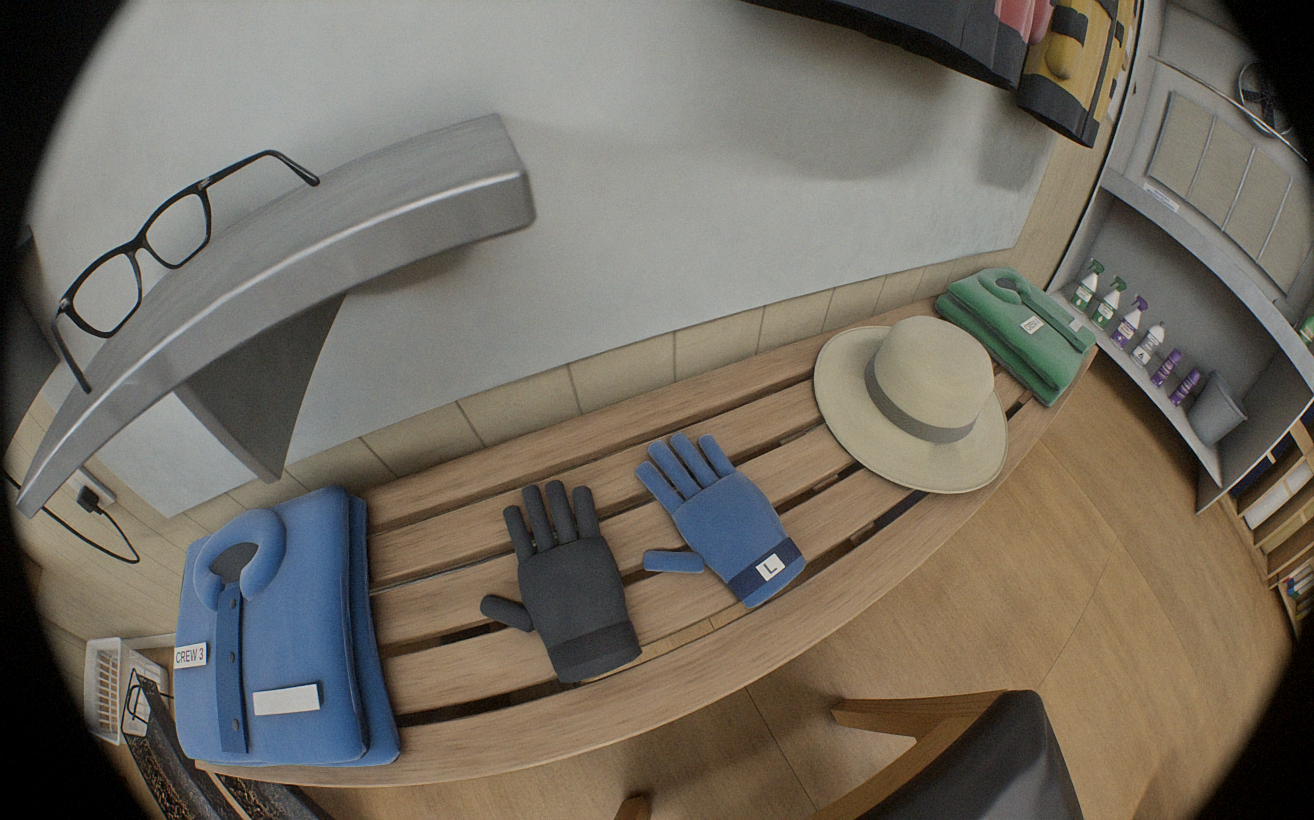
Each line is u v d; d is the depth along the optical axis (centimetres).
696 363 51.5
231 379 9.9
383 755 16.6
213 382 8.6
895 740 44.5
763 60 25.4
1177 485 65.0
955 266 66.0
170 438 18.2
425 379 33.5
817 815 19.1
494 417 42.3
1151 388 80.4
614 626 27.6
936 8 13.7
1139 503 65.8
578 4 17.6
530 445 42.8
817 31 24.2
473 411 40.2
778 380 49.7
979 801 11.0
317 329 18.6
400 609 28.4
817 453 41.7
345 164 17.1
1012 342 48.2
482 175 6.7
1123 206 93.5
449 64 17.1
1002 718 16.3
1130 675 33.3
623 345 43.7
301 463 32.0
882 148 36.9
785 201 37.7
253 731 11.2
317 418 29.3
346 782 14.7
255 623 18.3
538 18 17.4
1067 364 42.2
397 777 16.9
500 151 8.6
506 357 36.6
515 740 21.7
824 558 42.4
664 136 27.9
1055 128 40.9
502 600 29.4
